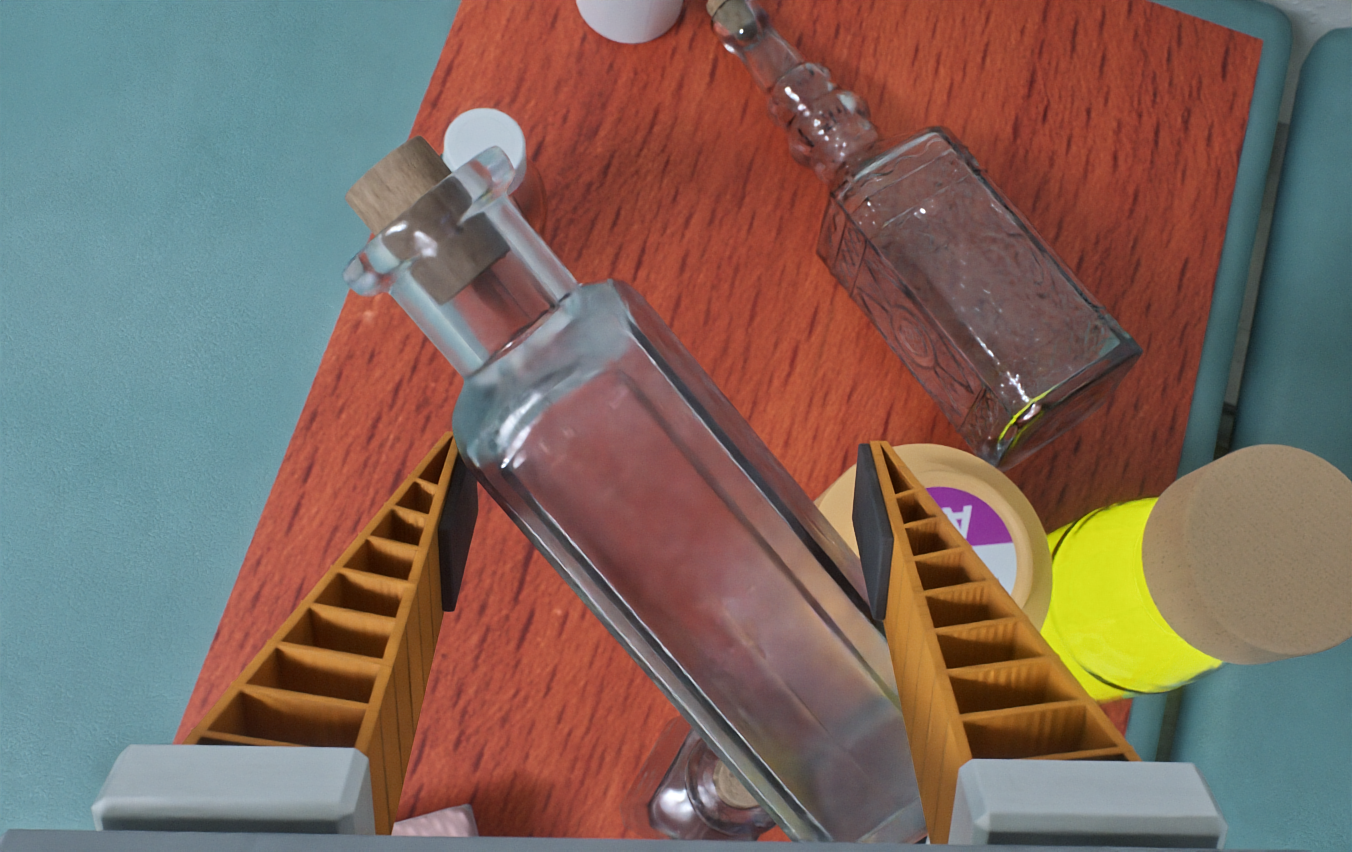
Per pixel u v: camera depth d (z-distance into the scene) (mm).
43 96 597
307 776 162
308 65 616
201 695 543
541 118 621
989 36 662
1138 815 160
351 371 582
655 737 561
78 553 552
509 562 571
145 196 592
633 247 612
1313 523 406
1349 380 635
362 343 585
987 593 210
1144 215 649
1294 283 654
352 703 180
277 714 182
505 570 570
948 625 211
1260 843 578
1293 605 399
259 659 188
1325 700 593
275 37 617
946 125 647
